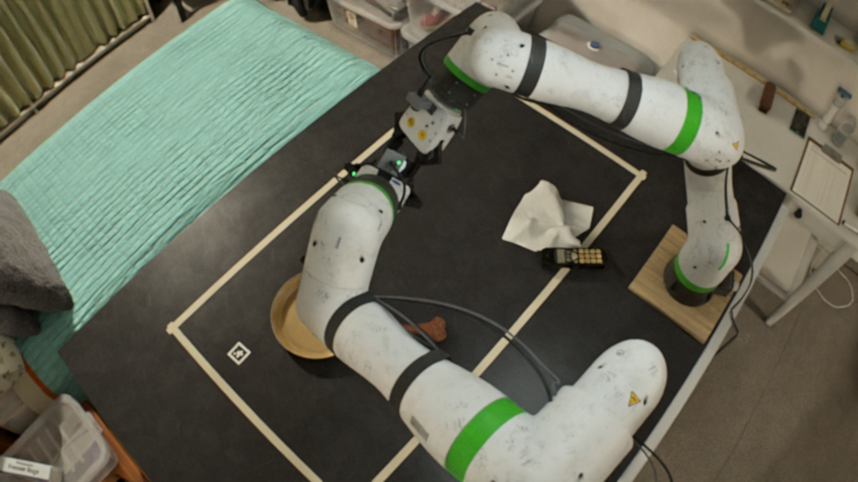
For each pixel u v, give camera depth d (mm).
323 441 1293
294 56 2247
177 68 2227
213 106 2110
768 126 1871
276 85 2162
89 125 2084
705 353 1398
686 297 1425
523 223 1571
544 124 1762
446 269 1516
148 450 1262
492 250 1544
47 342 1624
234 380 1361
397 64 1889
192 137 2035
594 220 1592
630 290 1486
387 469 1263
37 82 2838
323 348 1400
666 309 1442
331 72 2196
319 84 2164
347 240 821
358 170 1112
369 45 3104
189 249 1541
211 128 2055
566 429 661
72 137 2054
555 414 684
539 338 1422
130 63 3096
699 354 1394
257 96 2129
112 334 1410
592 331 1430
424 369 759
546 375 1375
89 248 1801
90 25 2940
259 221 1586
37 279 1561
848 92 1747
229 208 1607
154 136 2042
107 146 2025
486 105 1798
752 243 1558
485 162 1687
